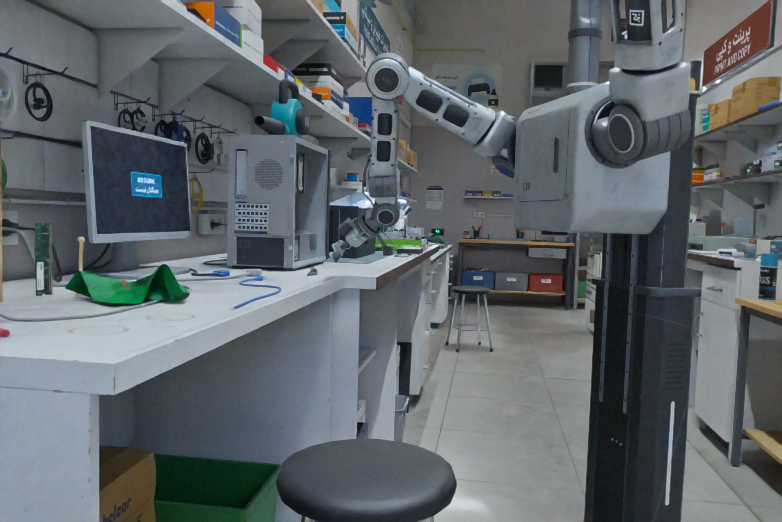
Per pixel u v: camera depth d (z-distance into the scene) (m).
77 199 1.641
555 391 3.929
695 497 2.455
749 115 3.642
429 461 1.120
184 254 2.232
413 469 1.080
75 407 0.698
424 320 3.641
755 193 3.900
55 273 1.568
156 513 1.551
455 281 8.326
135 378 0.730
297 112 2.041
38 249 1.163
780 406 2.810
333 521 0.954
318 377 1.779
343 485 1.009
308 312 1.772
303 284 1.512
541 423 3.296
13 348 0.744
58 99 1.526
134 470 1.410
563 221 1.196
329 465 1.086
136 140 1.573
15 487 0.715
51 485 0.708
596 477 1.422
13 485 0.715
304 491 0.992
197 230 2.325
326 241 2.198
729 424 2.849
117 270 1.589
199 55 1.925
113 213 1.474
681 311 1.256
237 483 1.806
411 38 7.580
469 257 8.279
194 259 2.199
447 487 1.030
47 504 0.710
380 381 2.587
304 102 2.680
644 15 0.946
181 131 1.953
